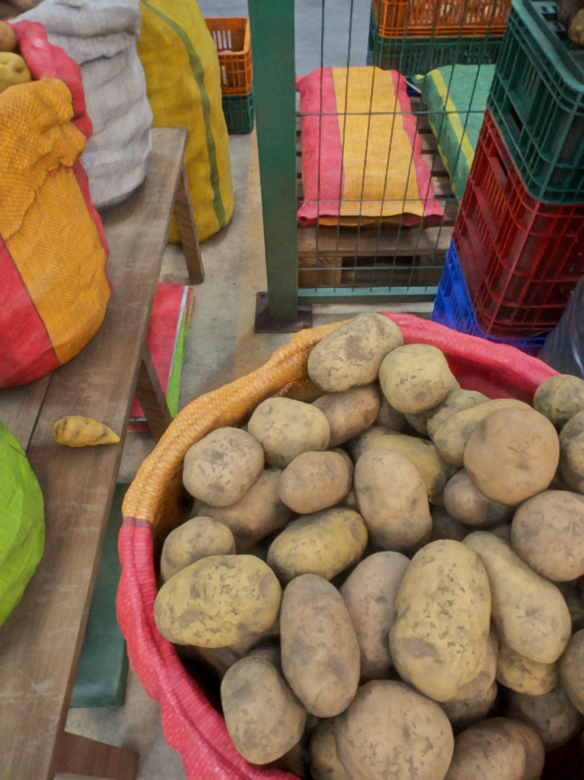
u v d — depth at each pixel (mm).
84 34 833
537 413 376
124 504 412
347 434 492
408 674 324
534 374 505
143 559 396
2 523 525
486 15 1852
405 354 468
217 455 426
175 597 355
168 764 909
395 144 1522
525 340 1067
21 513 559
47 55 659
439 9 1835
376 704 313
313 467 396
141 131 1039
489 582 357
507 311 1024
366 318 493
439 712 317
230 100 2047
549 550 348
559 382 442
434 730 308
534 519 355
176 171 1196
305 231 1539
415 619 329
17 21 786
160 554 497
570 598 383
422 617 328
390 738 305
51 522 703
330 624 321
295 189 1195
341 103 1672
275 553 378
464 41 1915
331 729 351
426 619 326
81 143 667
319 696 302
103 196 1048
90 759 703
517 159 893
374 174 1433
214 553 381
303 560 369
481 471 373
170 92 1320
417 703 316
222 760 326
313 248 1494
